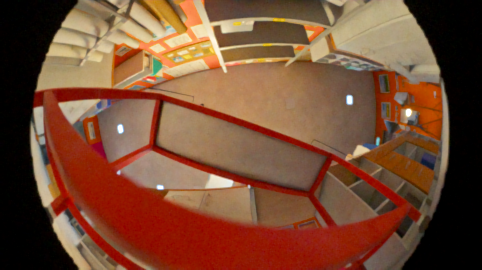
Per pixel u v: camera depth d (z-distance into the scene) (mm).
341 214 576
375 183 333
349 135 2833
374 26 209
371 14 172
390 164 513
